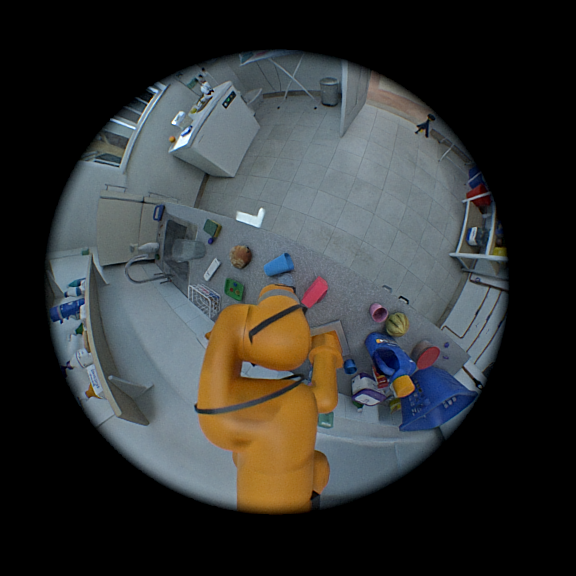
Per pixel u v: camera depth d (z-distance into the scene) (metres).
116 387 0.105
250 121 0.835
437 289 0.772
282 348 0.106
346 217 1.057
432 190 0.553
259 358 0.111
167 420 0.173
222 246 0.545
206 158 0.857
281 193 1.219
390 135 0.533
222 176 1.363
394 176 0.724
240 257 0.459
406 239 0.859
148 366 0.290
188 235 0.902
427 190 0.588
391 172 0.723
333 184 1.010
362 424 0.323
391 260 0.975
